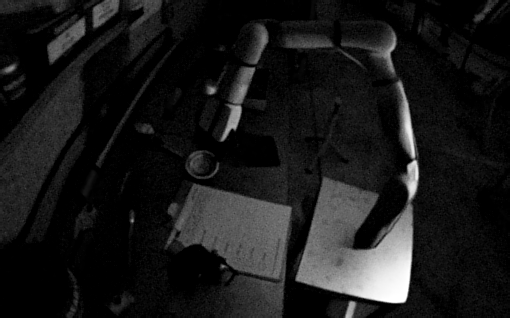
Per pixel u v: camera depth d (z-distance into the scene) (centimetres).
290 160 223.6
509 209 200.4
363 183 212.9
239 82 70.1
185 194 78.5
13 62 33.6
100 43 57.4
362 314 136.5
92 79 83.5
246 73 69.3
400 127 67.3
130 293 55.9
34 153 56.0
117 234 66.8
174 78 122.6
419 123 287.8
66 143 76.8
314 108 279.1
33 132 54.4
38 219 57.1
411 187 71.0
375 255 90.4
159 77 122.6
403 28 653.8
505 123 356.7
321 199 107.3
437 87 383.0
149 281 59.2
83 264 57.0
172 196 77.8
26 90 37.7
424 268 157.1
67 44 47.9
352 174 218.9
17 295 36.6
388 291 79.4
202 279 61.7
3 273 38.9
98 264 59.4
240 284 61.8
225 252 67.1
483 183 226.5
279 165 90.2
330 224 99.3
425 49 548.7
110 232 66.8
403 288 79.6
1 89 32.7
